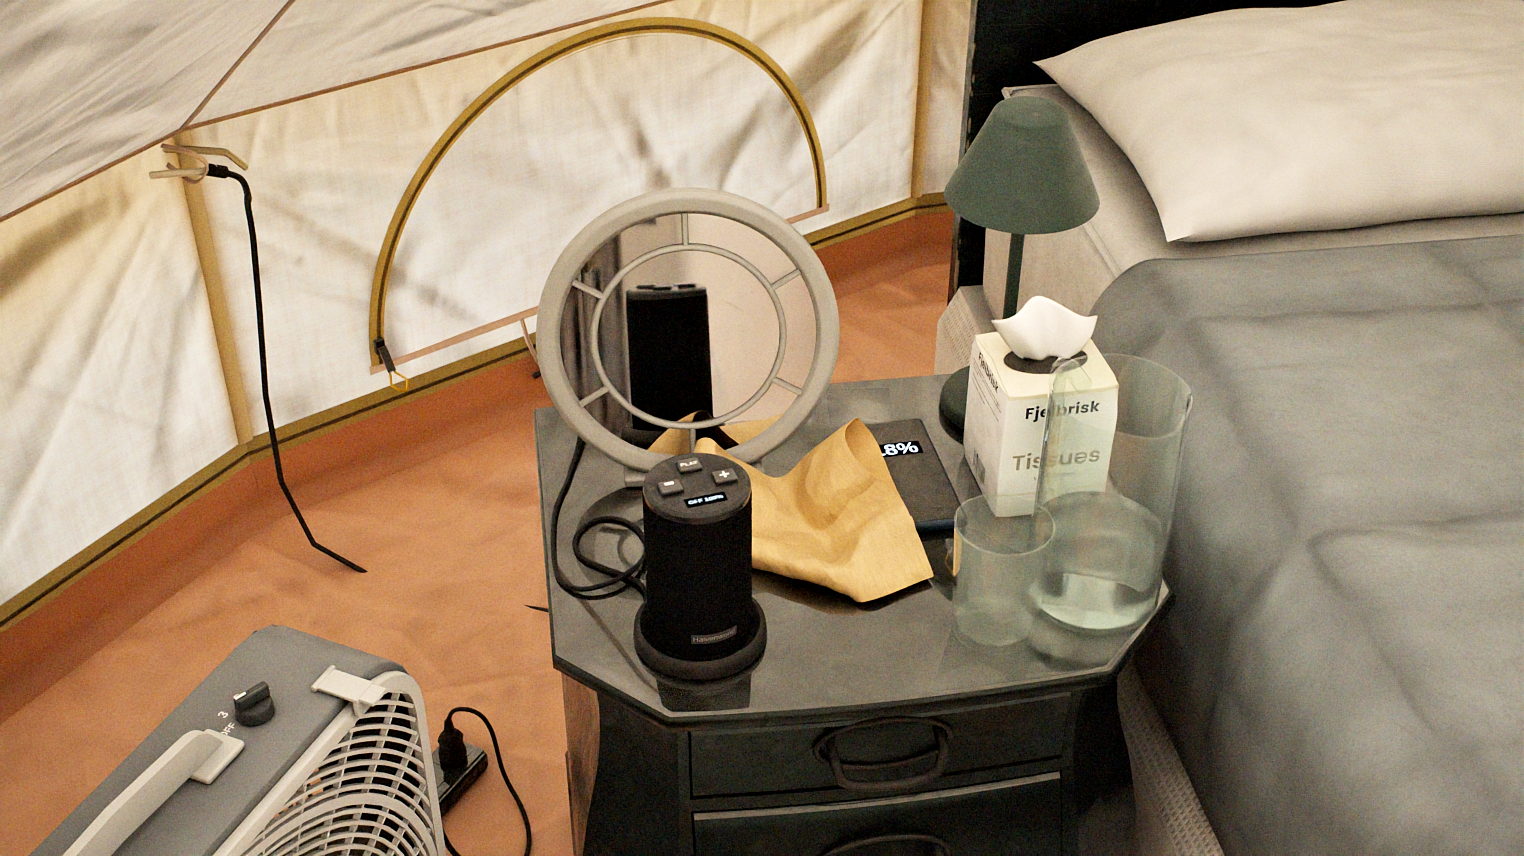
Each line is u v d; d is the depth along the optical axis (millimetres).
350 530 2301
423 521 2318
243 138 2059
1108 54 1910
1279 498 1360
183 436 2164
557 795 1921
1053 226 1406
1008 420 1390
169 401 2125
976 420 1467
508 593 2201
